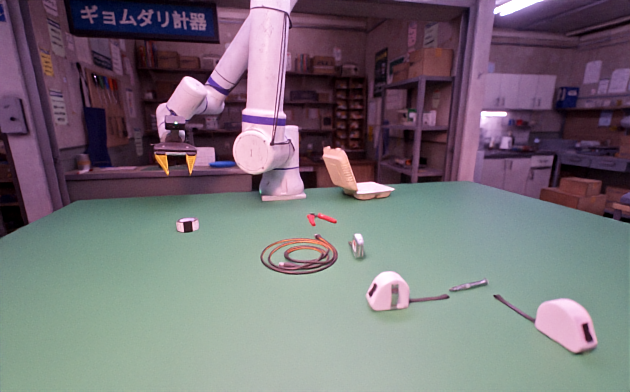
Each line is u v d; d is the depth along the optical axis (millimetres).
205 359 434
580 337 437
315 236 870
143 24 1911
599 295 593
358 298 583
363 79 4008
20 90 1608
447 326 504
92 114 2223
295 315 532
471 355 442
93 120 2233
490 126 4702
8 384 393
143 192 2034
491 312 541
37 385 392
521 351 450
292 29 3777
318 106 4074
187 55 3602
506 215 1092
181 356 440
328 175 3710
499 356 440
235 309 549
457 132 2250
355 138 4266
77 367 420
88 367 420
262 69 1036
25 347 457
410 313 538
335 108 3961
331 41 3910
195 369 417
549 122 4925
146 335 483
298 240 865
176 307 555
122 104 2940
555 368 419
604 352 448
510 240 865
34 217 1767
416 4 2002
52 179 1763
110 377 404
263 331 492
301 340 472
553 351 450
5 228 3209
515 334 485
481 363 427
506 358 436
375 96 3804
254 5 997
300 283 637
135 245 830
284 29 1031
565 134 4936
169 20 1935
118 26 1886
